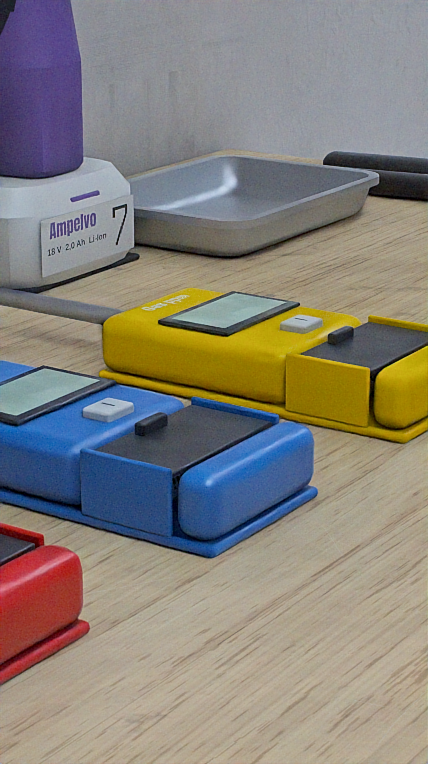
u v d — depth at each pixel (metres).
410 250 0.897
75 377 0.610
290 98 1.228
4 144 0.823
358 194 0.957
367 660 0.469
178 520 0.550
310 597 0.506
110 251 0.852
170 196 0.978
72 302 0.732
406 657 0.471
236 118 1.176
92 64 1.039
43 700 0.448
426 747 0.426
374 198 1.015
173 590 0.511
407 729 0.434
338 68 1.276
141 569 0.525
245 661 0.469
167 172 0.976
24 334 0.756
